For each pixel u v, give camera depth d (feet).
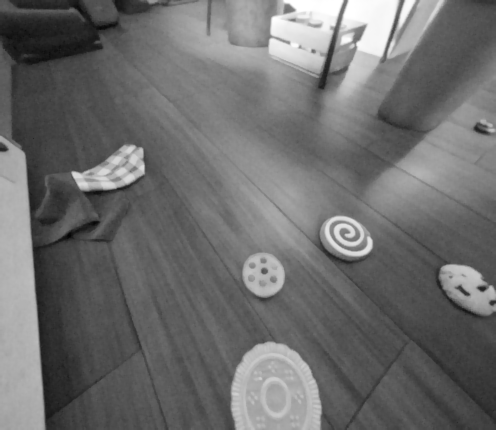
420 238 1.222
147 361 0.886
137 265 1.148
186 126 1.991
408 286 1.058
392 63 2.866
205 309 1.006
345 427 0.759
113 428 0.766
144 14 5.005
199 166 1.639
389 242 1.210
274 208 1.374
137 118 2.095
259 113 2.114
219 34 3.866
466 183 1.479
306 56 2.545
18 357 0.719
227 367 0.869
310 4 3.450
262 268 1.073
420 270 1.107
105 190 1.407
